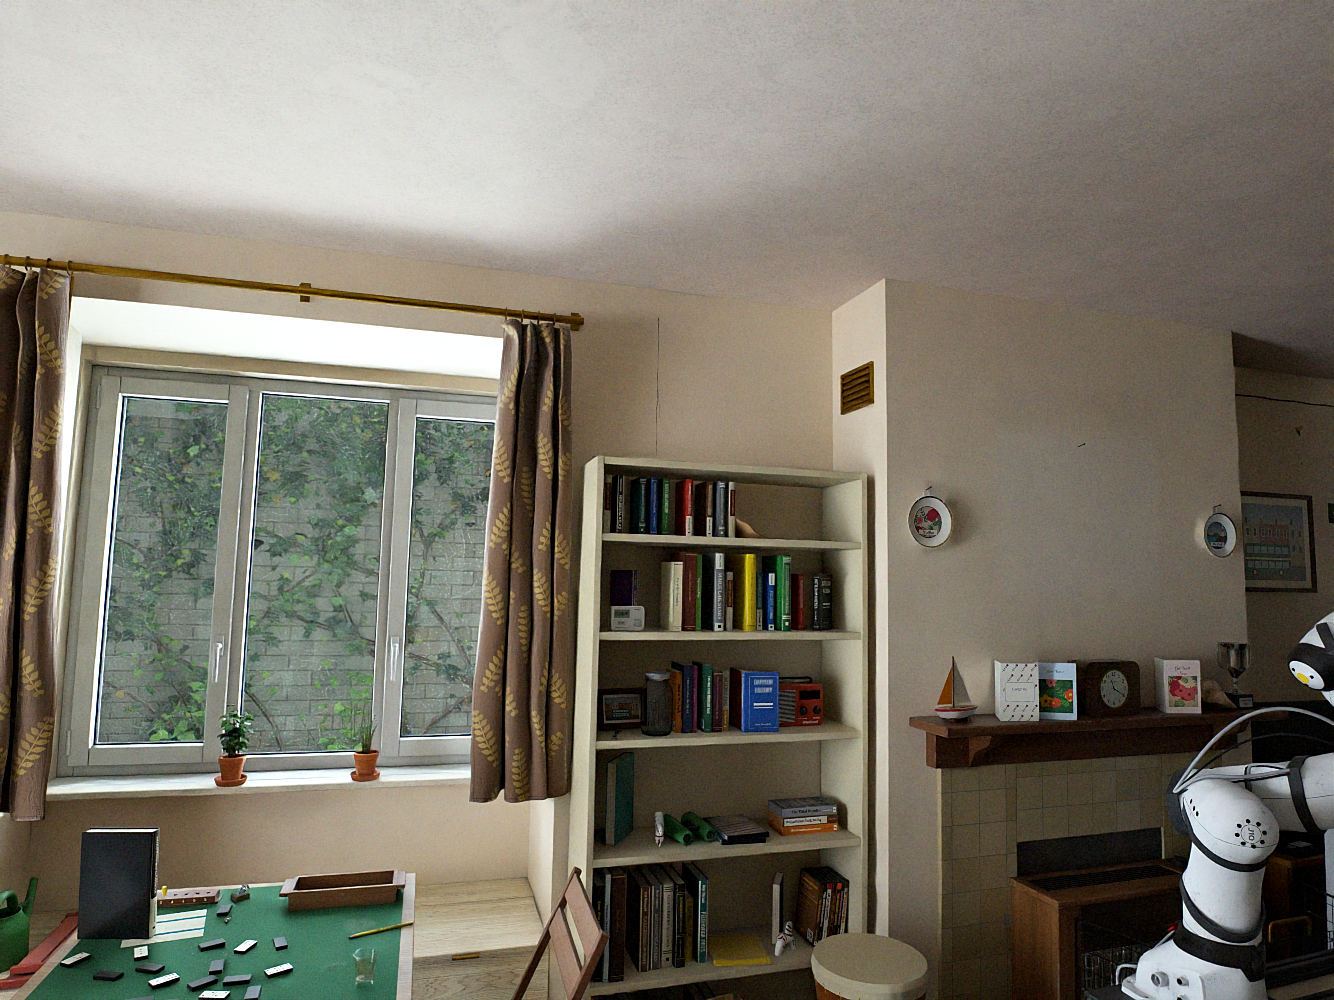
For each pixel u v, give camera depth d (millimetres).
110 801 2574
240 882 2661
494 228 2247
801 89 1578
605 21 1394
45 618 2044
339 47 1473
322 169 1928
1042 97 1580
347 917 1910
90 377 2731
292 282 2367
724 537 2380
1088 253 2320
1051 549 2643
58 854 2518
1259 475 3428
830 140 1761
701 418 2702
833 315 2876
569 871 2396
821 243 2302
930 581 2498
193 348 2702
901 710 2428
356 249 2408
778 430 2780
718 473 2453
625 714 2419
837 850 2551
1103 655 2666
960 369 2603
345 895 1973
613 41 1447
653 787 2541
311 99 1639
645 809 2527
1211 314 2802
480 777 2319
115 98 1637
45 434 2050
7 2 1350
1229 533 2865
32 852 2498
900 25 1386
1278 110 1591
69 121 1723
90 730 2624
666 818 2412
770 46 1451
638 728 2422
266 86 1595
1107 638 2677
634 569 2588
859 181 1939
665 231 2246
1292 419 3519
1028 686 2391
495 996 2339
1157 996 1322
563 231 2259
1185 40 1396
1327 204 1974
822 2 1335
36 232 2183
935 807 2431
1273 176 1850
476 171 1929
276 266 2358
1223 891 1246
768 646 2697
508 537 2371
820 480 2569
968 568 2542
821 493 2806
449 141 1795
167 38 1448
